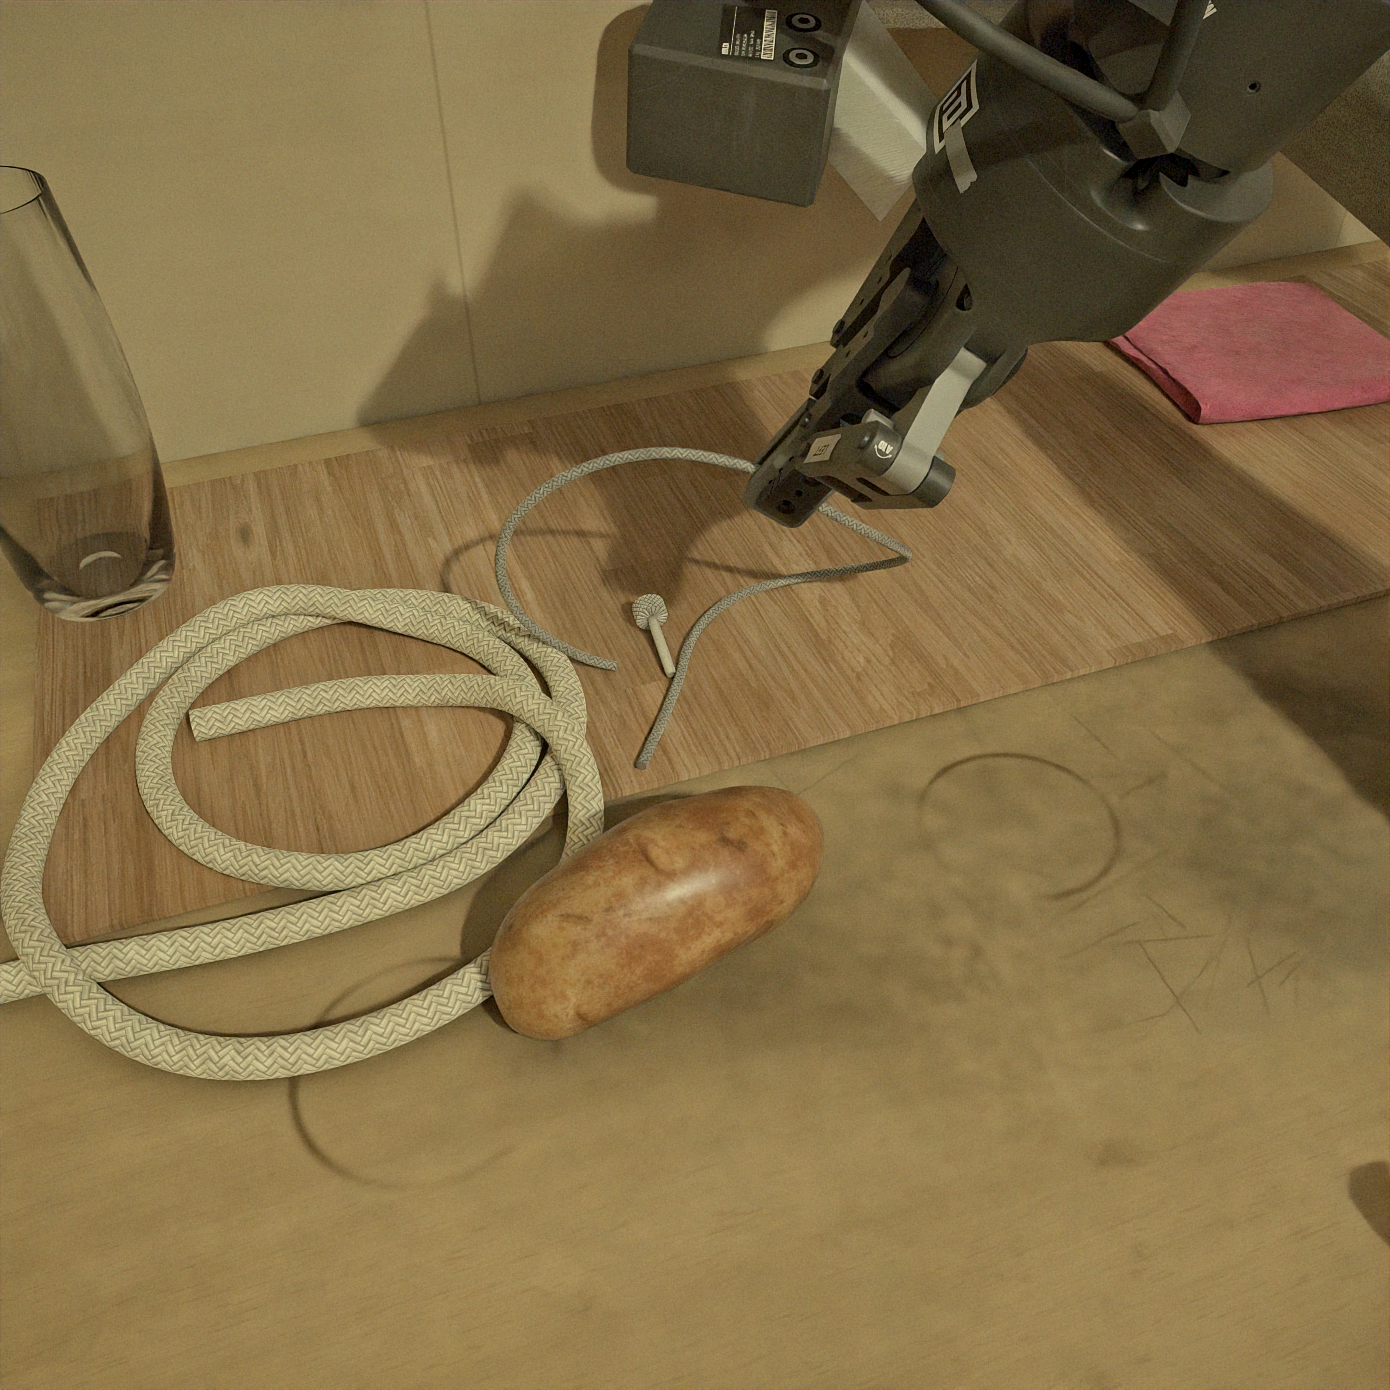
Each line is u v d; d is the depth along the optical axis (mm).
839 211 674
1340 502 577
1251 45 264
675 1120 361
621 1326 320
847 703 483
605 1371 312
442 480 601
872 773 461
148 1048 367
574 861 367
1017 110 291
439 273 623
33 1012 390
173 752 468
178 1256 334
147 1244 337
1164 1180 346
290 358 624
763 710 481
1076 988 392
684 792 455
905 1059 374
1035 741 472
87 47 519
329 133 568
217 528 574
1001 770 461
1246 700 486
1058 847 434
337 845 434
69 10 509
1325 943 403
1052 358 681
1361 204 427
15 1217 343
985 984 393
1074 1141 355
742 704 483
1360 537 557
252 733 475
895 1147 354
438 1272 330
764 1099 366
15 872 407
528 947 358
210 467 618
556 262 640
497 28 565
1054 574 541
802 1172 349
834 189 666
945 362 328
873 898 419
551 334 662
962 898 418
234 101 548
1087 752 467
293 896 422
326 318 618
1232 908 414
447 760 463
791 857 371
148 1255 335
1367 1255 330
